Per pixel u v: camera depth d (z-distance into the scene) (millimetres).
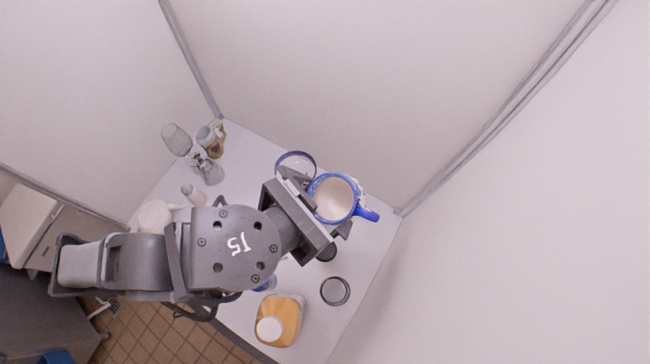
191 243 131
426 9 235
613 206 79
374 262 664
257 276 139
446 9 221
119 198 620
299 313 426
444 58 277
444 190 446
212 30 474
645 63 69
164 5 441
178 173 779
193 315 207
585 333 64
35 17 216
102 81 418
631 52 80
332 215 405
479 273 191
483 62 247
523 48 199
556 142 154
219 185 762
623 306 53
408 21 262
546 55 182
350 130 539
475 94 291
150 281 151
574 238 100
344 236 248
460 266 234
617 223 73
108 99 456
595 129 109
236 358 1193
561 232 114
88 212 506
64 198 420
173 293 162
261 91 599
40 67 269
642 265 52
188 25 497
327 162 738
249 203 737
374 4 265
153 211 628
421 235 445
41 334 663
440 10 226
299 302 459
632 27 79
